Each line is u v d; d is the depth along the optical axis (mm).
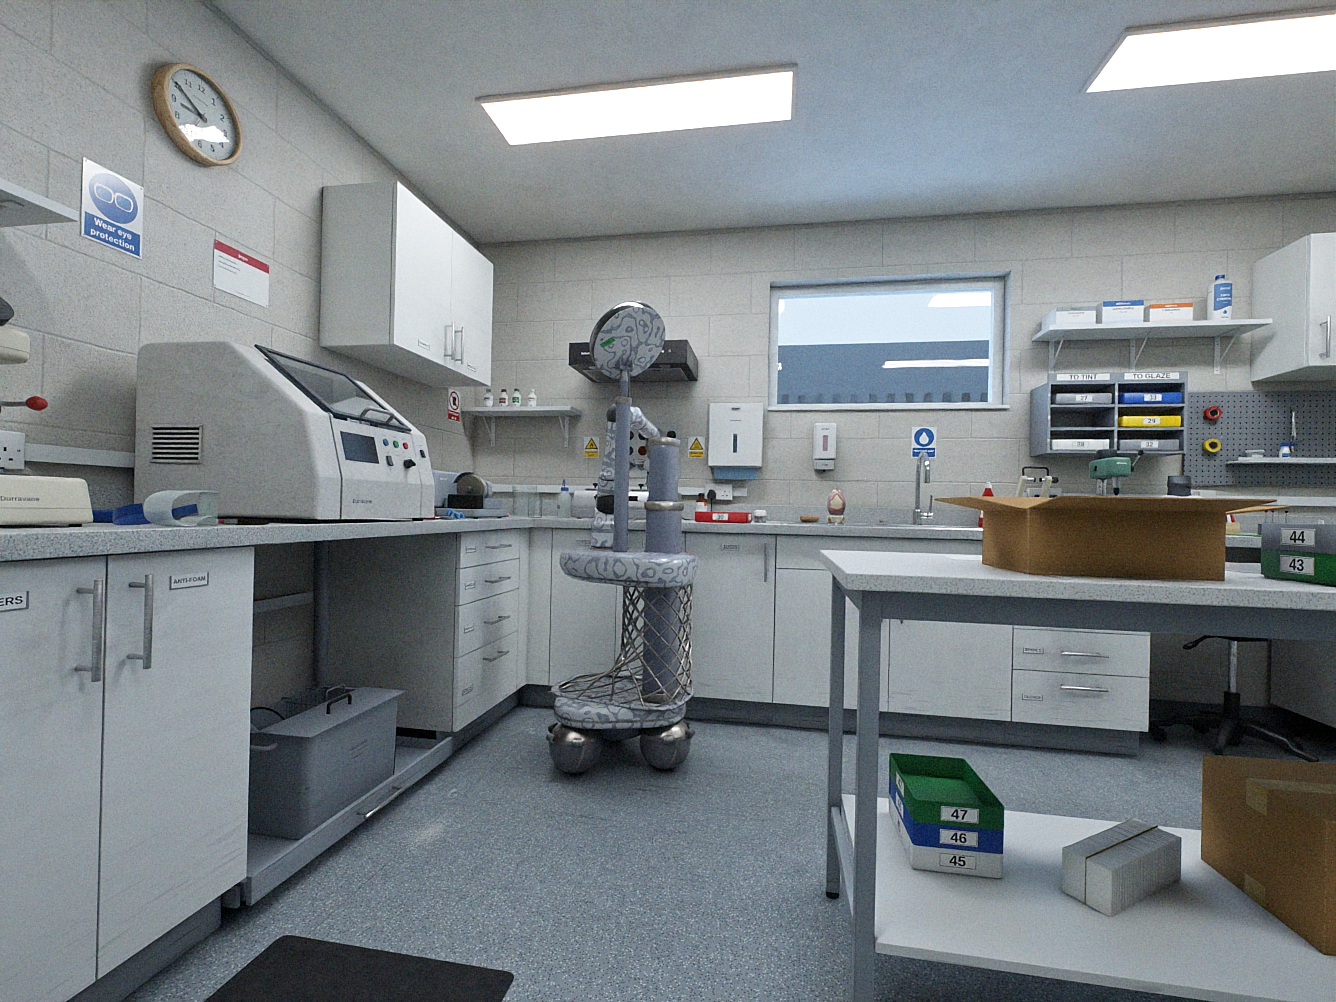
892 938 1017
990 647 2506
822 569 2628
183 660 1194
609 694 2171
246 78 2020
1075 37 1957
